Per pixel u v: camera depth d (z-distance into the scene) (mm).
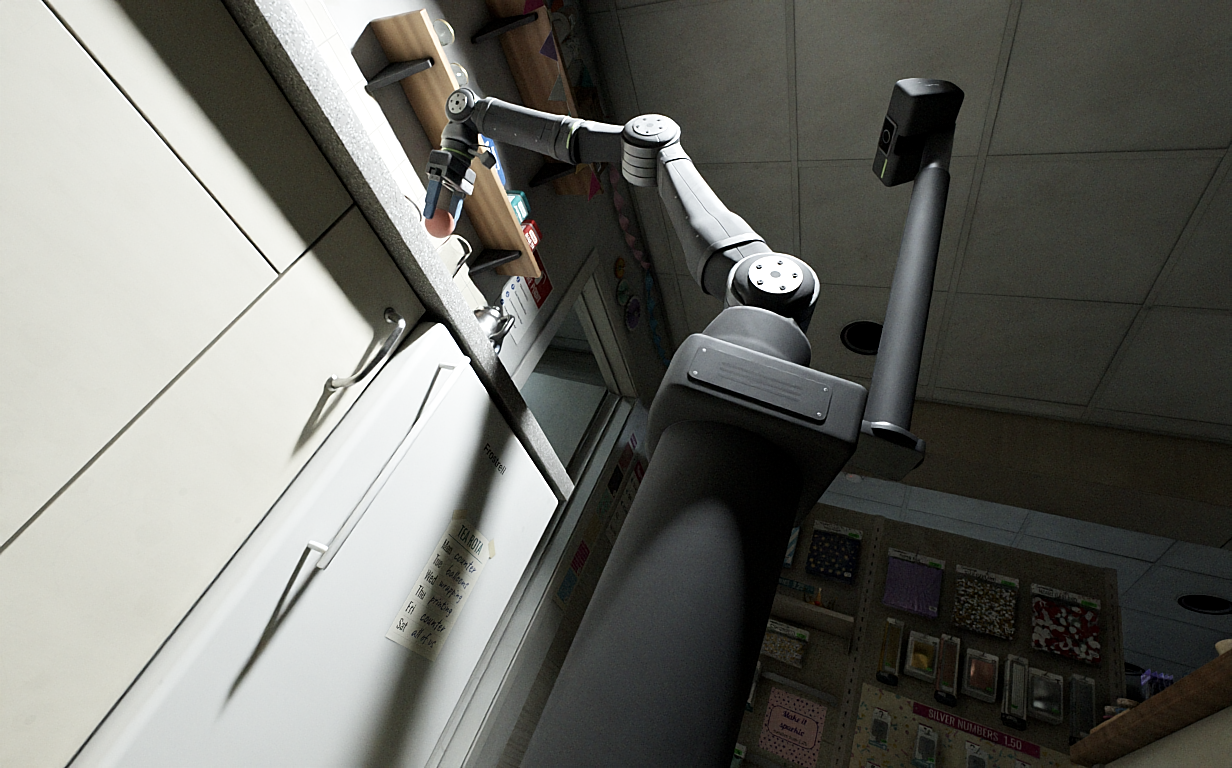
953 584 2881
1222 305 1983
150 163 553
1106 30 1571
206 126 589
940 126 1022
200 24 571
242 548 691
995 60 1720
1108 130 1740
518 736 2496
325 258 728
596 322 2685
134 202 546
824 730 2649
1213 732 868
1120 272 2039
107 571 573
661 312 3172
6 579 507
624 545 585
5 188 469
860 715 2647
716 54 2030
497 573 1095
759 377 619
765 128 2160
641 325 2967
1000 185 1979
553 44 1665
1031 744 2418
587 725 473
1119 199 1868
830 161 2153
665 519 571
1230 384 2186
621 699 477
